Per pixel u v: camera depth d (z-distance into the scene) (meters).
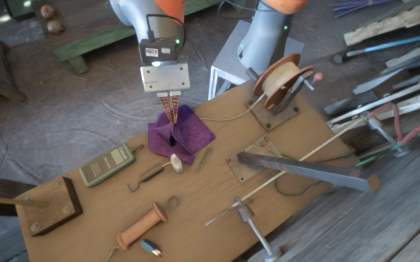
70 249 0.526
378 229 0.246
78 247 0.529
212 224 0.565
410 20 1.473
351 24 2.069
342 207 0.379
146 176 0.588
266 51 0.908
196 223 0.564
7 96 1.465
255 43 0.903
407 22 1.492
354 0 2.224
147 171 0.598
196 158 0.637
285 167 0.406
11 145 1.418
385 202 0.297
